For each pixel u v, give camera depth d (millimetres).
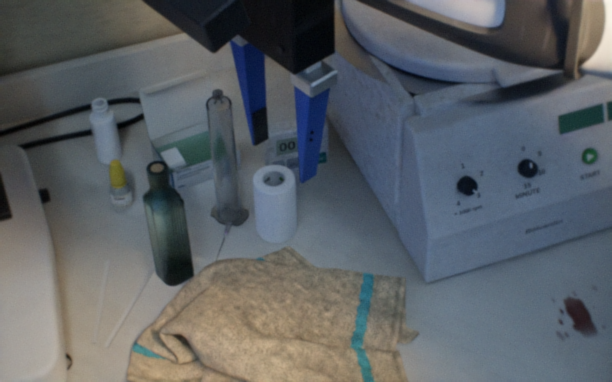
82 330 1140
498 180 1116
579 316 1135
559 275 1175
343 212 1248
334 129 1346
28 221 1180
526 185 1128
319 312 1120
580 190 1149
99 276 1190
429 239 1113
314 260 1199
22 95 1348
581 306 1144
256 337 1051
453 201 1107
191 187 1282
